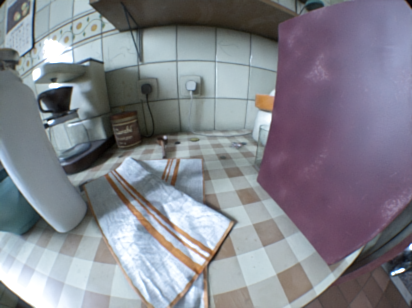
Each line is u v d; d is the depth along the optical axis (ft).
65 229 0.349
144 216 0.495
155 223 0.481
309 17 0.186
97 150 0.987
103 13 0.456
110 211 0.519
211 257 0.370
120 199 0.597
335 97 0.239
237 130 1.761
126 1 0.425
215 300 0.248
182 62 1.228
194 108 1.561
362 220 0.182
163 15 0.739
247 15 0.739
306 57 0.280
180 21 0.891
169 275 0.306
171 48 1.109
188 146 1.240
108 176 0.779
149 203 0.572
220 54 1.235
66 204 0.362
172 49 1.118
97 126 1.058
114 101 1.285
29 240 0.220
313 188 0.372
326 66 0.228
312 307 0.961
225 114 1.674
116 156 1.068
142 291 0.238
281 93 0.450
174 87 1.372
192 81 1.285
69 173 0.754
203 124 1.699
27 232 0.244
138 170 0.769
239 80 1.446
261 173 0.698
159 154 1.091
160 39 1.022
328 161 0.306
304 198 0.415
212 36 1.095
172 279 0.295
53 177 0.309
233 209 0.578
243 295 0.255
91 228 0.417
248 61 1.317
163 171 0.853
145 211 0.522
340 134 0.252
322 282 0.220
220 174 0.832
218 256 0.382
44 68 0.351
